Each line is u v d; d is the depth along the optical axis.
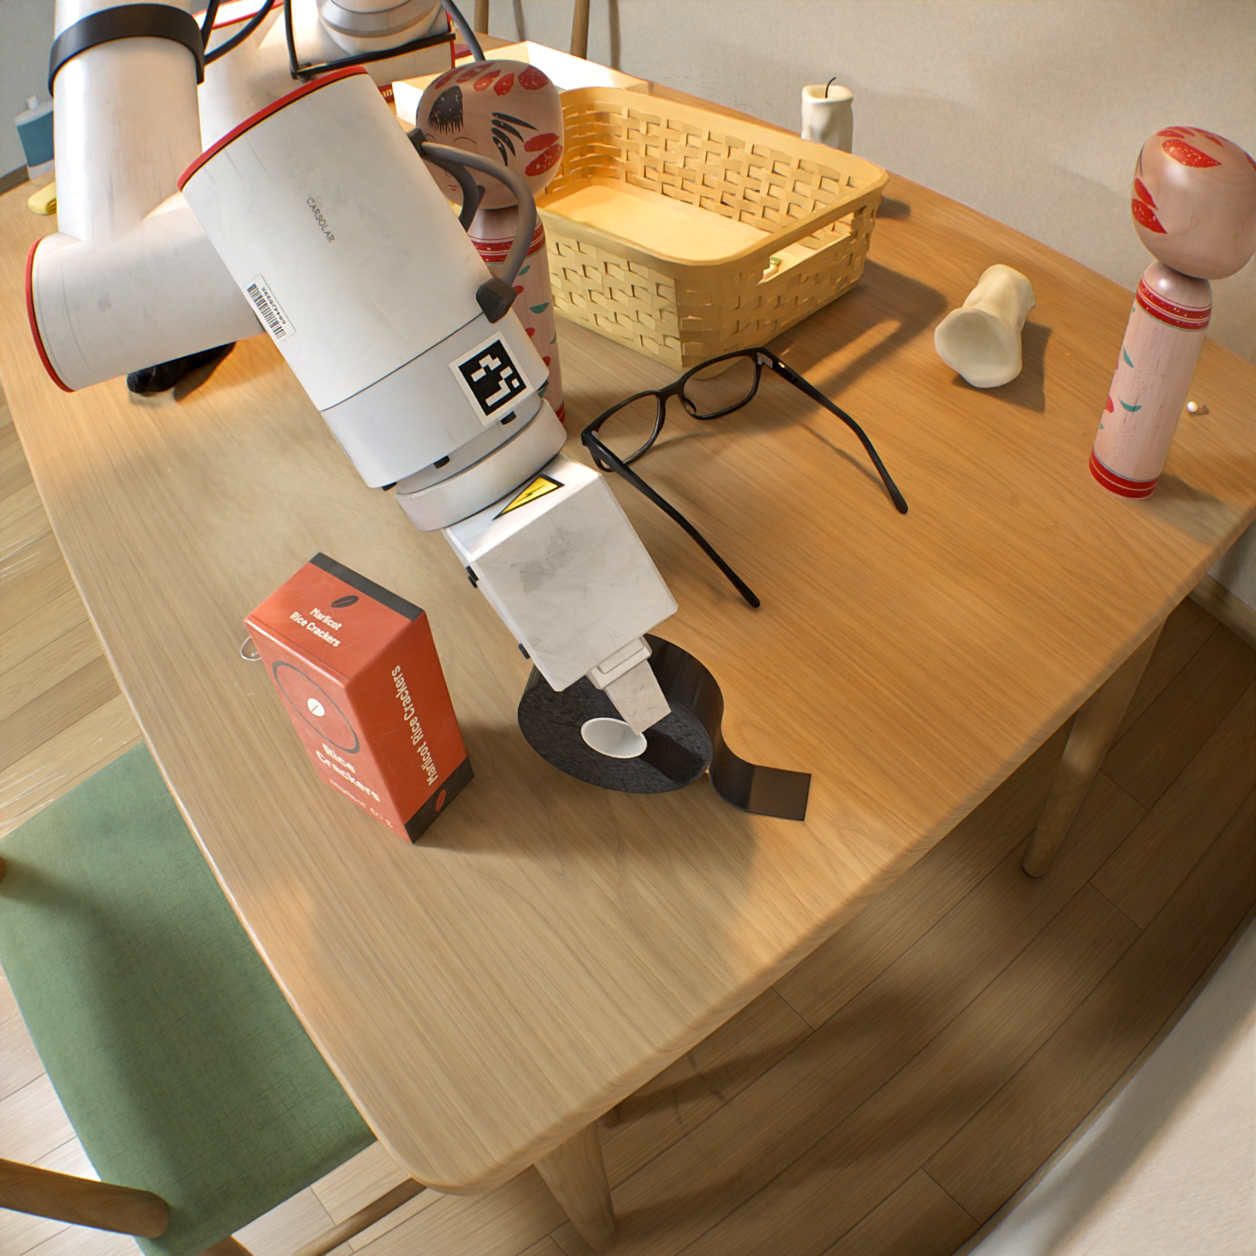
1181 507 0.573
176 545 0.589
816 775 0.467
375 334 0.315
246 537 0.589
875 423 0.628
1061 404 0.640
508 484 0.351
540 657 0.336
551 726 0.438
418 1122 0.370
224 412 0.676
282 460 0.634
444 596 0.548
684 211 0.819
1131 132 1.111
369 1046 0.391
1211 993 0.907
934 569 0.546
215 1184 0.581
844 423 0.629
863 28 1.364
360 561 0.569
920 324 0.703
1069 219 1.288
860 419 0.631
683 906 0.428
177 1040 0.647
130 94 0.366
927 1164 0.969
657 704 0.392
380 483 0.351
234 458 0.640
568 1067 0.384
